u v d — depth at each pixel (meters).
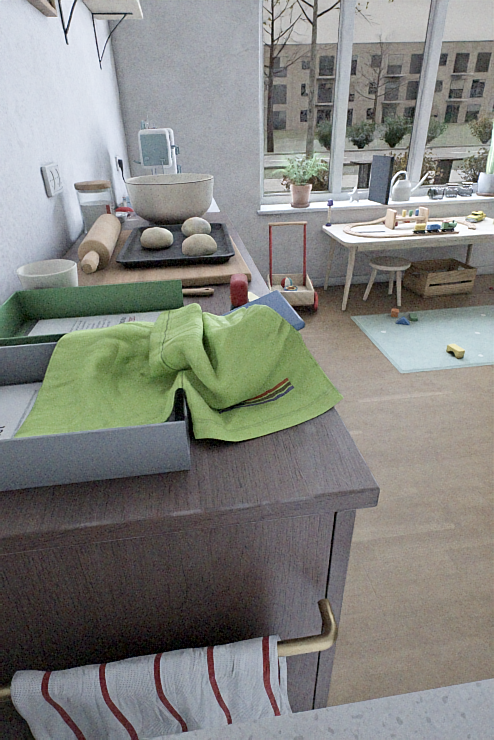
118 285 0.630
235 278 0.578
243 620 0.415
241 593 0.393
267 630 0.429
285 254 2.964
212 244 0.838
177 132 2.515
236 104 2.484
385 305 2.753
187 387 0.405
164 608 0.389
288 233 2.895
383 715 0.124
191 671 0.348
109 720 0.355
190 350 0.421
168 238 0.904
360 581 1.116
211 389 0.411
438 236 2.491
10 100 0.797
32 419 0.409
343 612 1.048
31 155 0.882
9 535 0.306
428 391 1.877
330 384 0.442
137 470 0.349
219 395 0.410
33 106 0.923
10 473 0.334
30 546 0.314
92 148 1.510
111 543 0.338
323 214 2.862
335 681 0.919
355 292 2.977
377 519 1.287
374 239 2.476
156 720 0.370
